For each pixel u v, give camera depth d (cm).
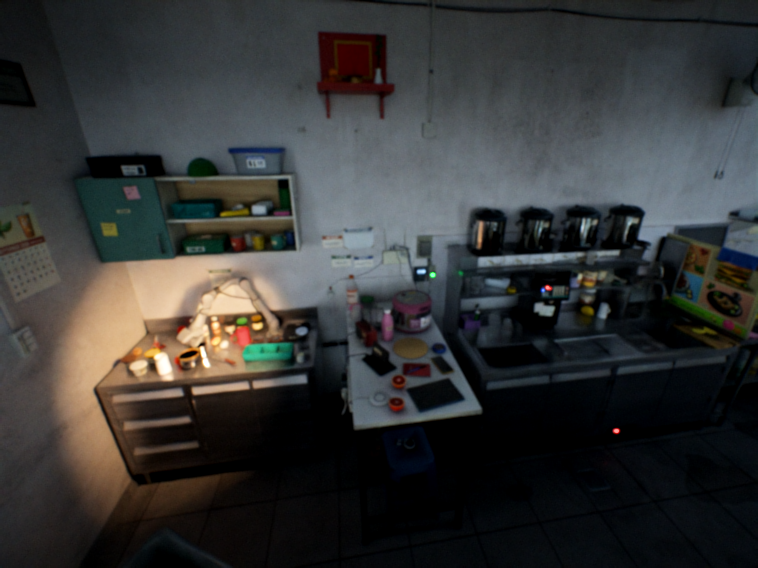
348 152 220.4
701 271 258.7
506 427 226.3
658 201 271.9
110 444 200.1
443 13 200.0
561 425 234.5
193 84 193.3
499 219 222.0
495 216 222.8
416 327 218.3
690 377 237.4
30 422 151.2
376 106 212.9
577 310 285.2
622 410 239.0
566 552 187.5
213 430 211.1
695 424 271.9
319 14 190.6
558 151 242.9
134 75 187.5
